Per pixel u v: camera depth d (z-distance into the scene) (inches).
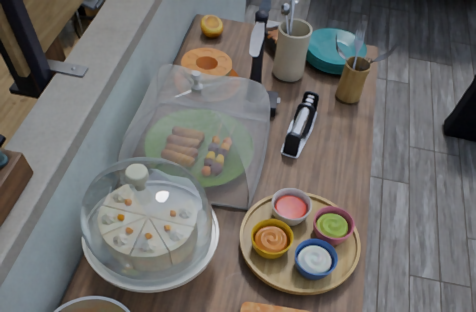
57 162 25.56
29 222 23.75
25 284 24.92
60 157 25.78
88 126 28.32
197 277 31.29
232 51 45.44
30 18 27.49
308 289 29.84
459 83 96.73
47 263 26.97
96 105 28.84
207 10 53.83
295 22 40.72
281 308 29.82
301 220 31.68
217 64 40.22
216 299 30.50
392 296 67.32
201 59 40.47
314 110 38.44
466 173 82.36
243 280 31.45
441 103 92.62
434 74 97.75
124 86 33.14
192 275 27.15
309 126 39.88
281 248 30.30
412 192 78.83
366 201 36.20
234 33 47.12
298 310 29.84
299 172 37.32
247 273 31.78
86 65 30.26
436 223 75.51
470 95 78.74
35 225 24.68
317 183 36.82
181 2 42.81
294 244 32.02
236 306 30.34
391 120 88.58
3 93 38.46
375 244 72.21
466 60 101.50
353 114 41.73
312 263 29.88
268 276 30.45
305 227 32.90
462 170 82.69
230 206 34.42
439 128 88.42
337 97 42.43
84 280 30.49
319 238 31.52
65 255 29.19
